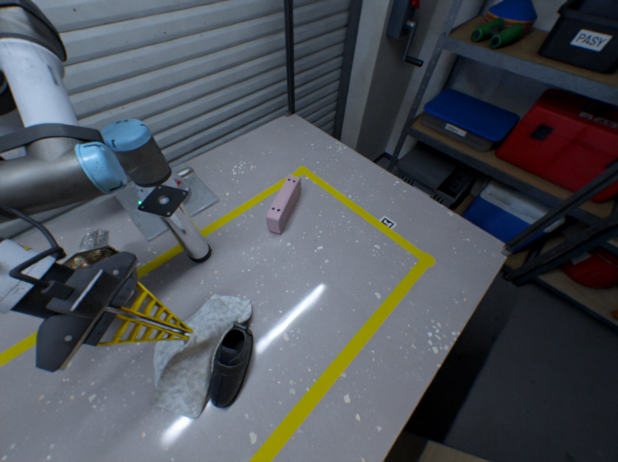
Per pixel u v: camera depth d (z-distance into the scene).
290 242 0.623
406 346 0.494
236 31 0.776
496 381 1.165
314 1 0.917
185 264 0.576
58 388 0.433
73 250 0.585
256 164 0.785
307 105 1.222
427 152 1.589
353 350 0.485
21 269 0.202
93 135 0.308
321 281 0.566
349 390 0.448
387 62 1.263
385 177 0.775
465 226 0.675
